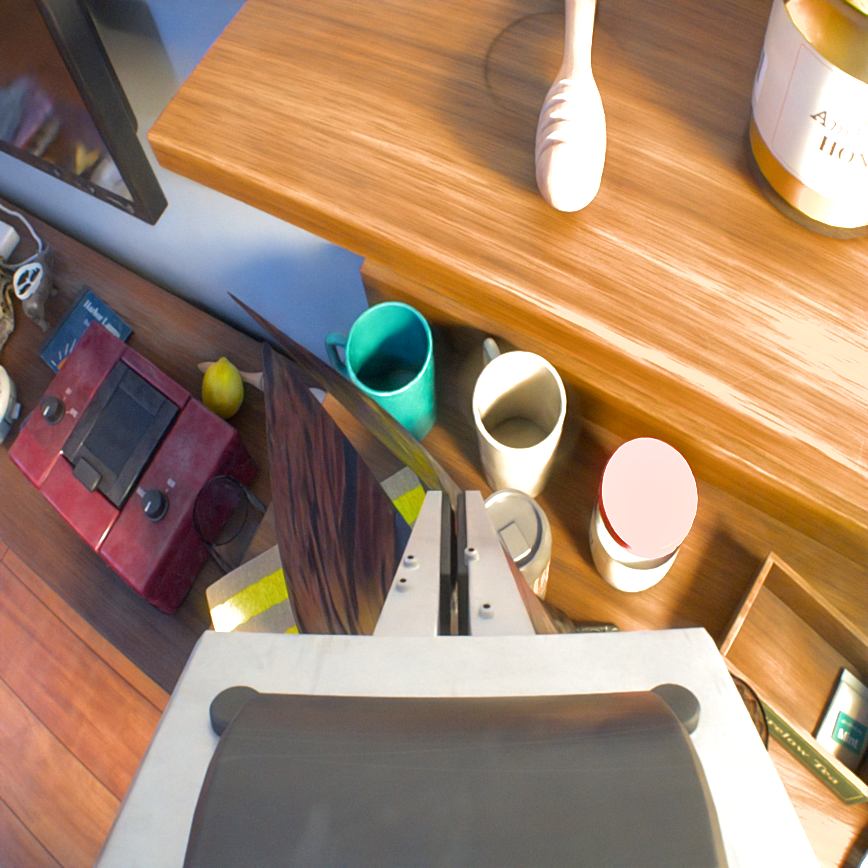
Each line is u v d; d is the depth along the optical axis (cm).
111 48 70.2
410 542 14.0
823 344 24.1
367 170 28.9
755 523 63.9
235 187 30.6
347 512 21.8
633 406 63.1
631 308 25.4
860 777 52.7
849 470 22.5
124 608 91.7
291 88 31.3
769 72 23.8
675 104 28.9
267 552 66.7
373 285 71.7
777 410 23.4
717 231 26.3
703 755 6.6
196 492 85.4
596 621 62.1
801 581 56.5
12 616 158.6
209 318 107.8
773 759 56.0
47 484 87.7
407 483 68.3
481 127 29.2
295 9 33.5
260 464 97.8
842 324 24.4
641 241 26.4
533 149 28.5
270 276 92.0
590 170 25.0
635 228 26.6
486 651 8.3
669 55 30.1
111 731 146.7
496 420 68.6
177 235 98.1
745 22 30.7
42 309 108.4
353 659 8.1
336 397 27.4
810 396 23.5
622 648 8.2
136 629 90.5
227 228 88.2
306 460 24.8
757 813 5.9
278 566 66.0
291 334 102.6
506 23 31.6
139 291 111.4
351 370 62.5
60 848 137.3
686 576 62.8
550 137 25.4
